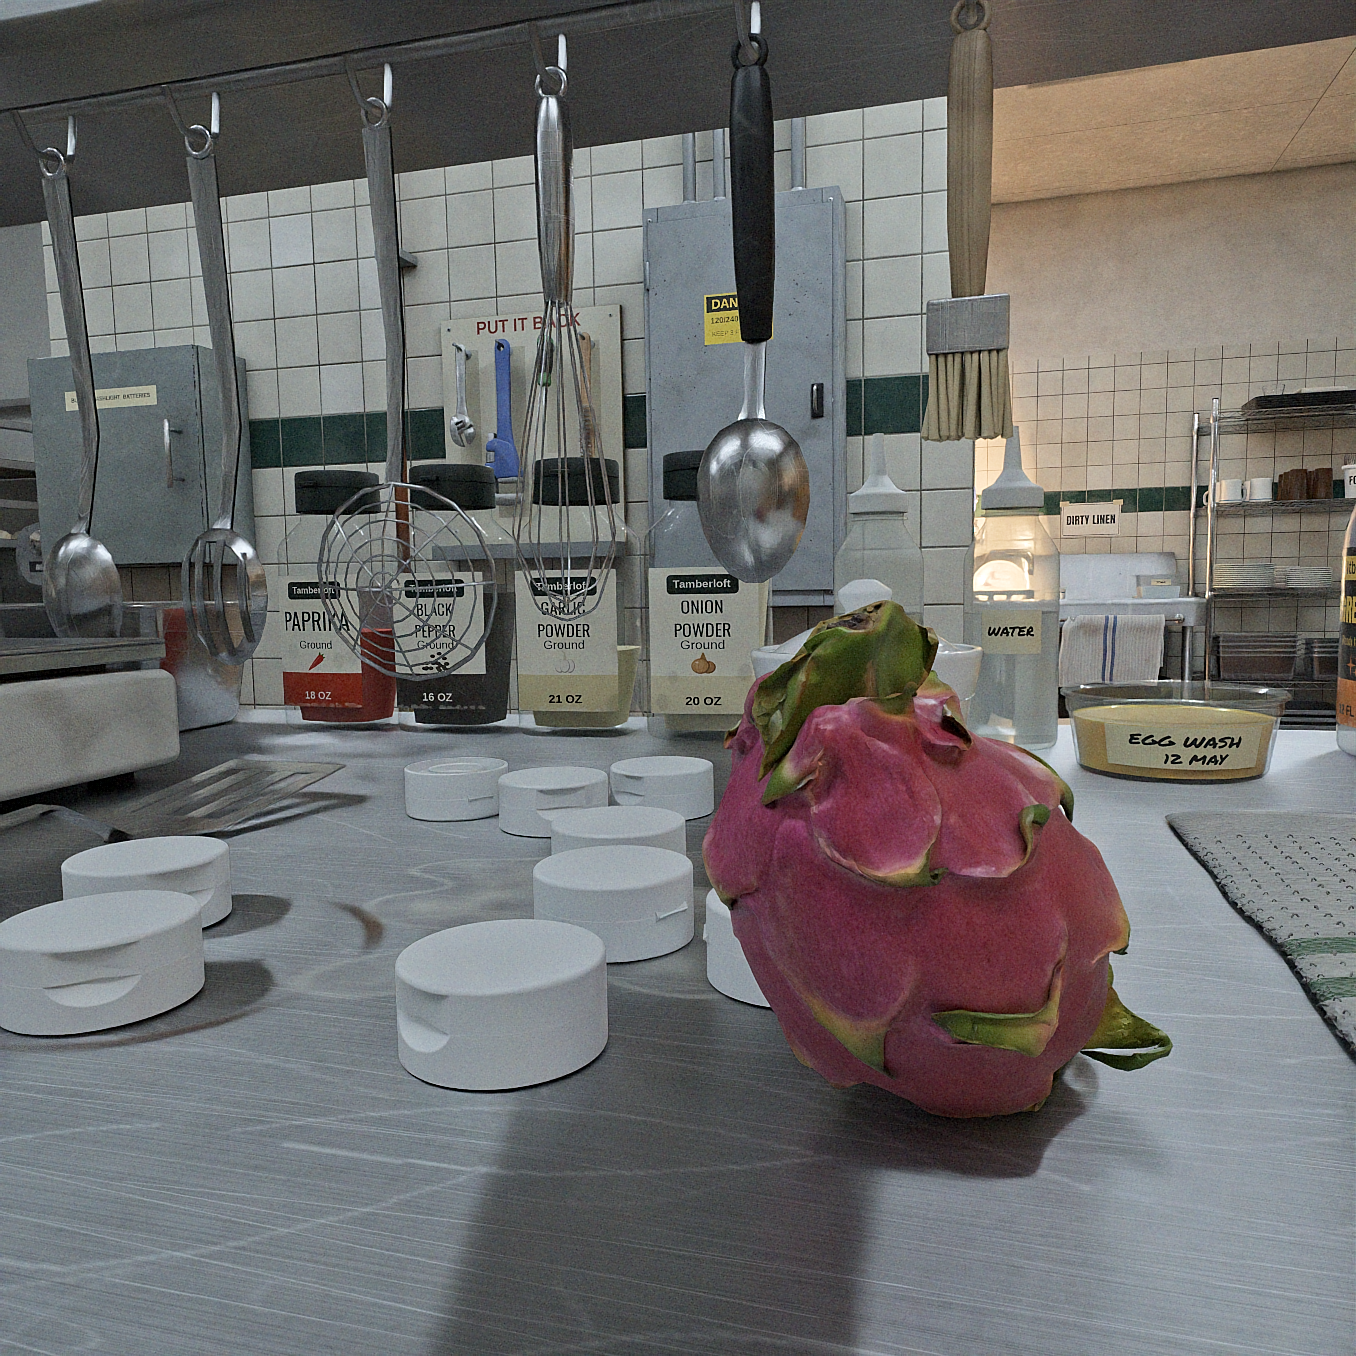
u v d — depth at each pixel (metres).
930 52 0.708
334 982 0.303
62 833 0.496
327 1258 0.179
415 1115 0.226
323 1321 0.164
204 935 0.346
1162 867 0.406
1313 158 4.403
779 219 1.937
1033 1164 0.203
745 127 0.550
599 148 2.131
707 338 1.994
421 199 2.248
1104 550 4.856
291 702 0.833
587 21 0.588
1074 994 0.196
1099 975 0.204
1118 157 4.340
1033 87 3.639
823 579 1.974
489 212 2.208
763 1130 0.217
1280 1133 0.213
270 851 0.454
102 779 0.600
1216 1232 0.182
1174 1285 0.169
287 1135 0.219
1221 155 4.346
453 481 0.779
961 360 0.535
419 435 2.299
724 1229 0.185
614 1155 0.209
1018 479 0.676
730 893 0.199
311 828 0.496
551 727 0.829
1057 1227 0.184
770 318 0.569
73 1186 0.202
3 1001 0.272
